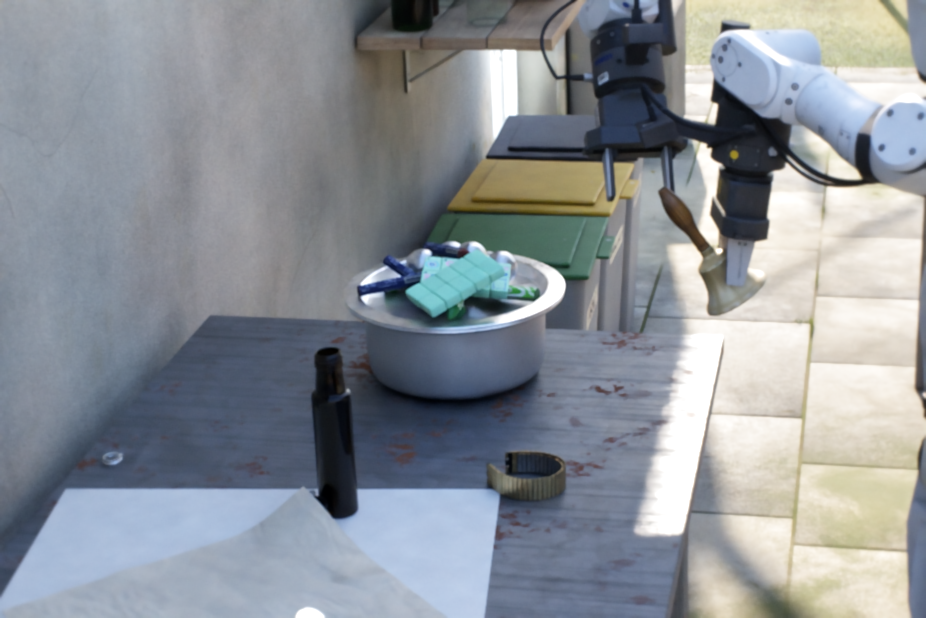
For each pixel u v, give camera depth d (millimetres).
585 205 3910
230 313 2811
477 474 2106
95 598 1875
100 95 2299
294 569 1916
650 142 2168
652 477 2083
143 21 2427
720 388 4227
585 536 1962
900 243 5075
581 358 2404
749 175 2177
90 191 2281
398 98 3777
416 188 3961
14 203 2076
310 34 3161
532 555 1928
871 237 5137
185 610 1846
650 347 2430
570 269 3556
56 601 1873
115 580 1907
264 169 2945
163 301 2536
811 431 4001
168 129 2530
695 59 7046
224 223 2769
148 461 2169
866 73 6763
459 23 3497
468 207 3929
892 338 4460
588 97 5897
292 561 1932
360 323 2546
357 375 2380
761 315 4627
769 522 3629
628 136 2291
